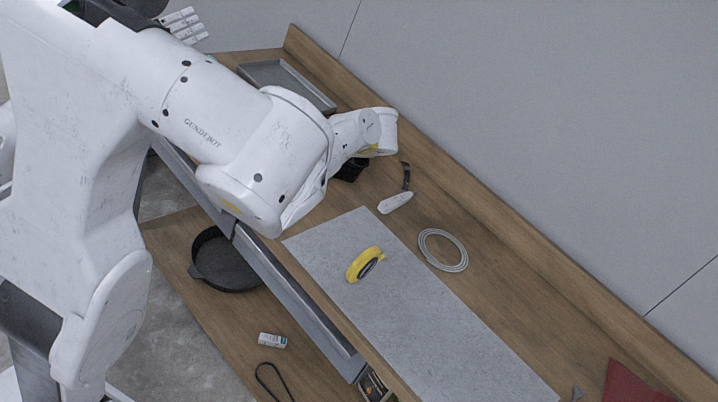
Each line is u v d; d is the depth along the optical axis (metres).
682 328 1.256
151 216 2.232
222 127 0.523
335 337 1.129
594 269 1.364
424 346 1.093
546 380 1.154
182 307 1.961
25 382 0.886
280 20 1.914
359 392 1.746
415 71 1.577
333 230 1.257
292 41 1.860
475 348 1.143
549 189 1.390
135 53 0.514
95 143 0.558
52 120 0.567
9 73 0.562
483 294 1.292
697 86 1.109
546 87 1.324
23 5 0.527
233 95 0.531
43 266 0.674
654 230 1.241
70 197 0.605
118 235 0.693
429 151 1.585
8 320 0.726
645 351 1.302
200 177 0.536
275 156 0.536
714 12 1.057
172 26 1.089
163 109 0.512
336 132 0.985
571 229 1.378
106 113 0.537
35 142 0.590
